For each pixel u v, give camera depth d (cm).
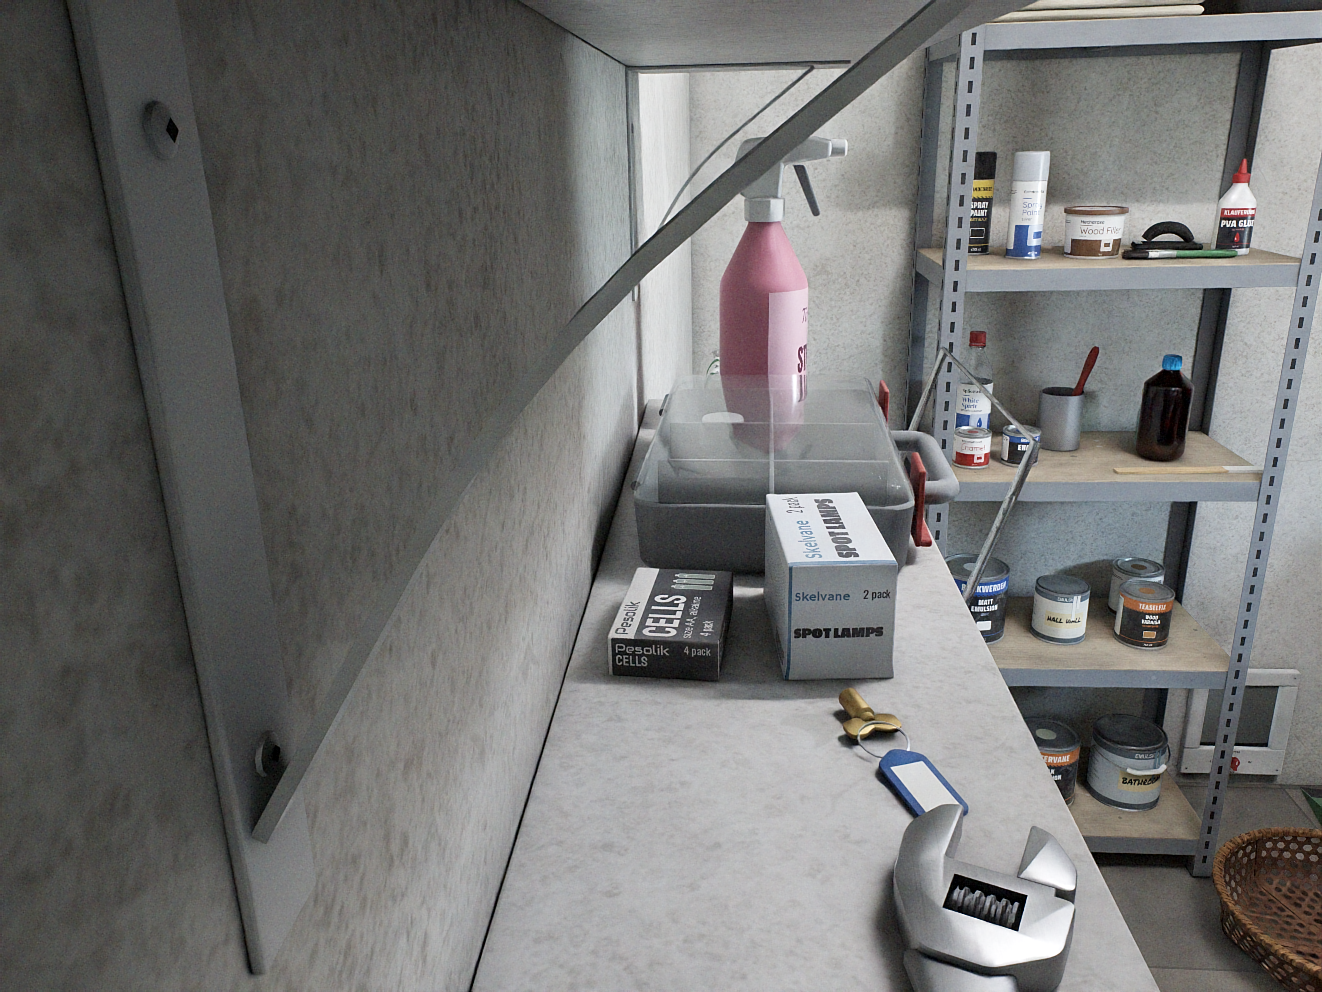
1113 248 199.6
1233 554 243.4
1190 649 223.2
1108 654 221.9
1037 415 224.1
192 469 15.8
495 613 37.6
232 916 17.8
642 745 46.5
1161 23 176.2
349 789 23.2
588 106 62.3
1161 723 255.4
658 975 33.9
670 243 14.1
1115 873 232.5
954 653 53.9
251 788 17.8
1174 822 233.2
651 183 112.3
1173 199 218.8
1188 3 177.9
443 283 30.7
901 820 41.1
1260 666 252.3
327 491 21.9
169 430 15.2
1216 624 249.4
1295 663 251.4
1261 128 213.3
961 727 47.3
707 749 46.0
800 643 50.9
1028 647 225.5
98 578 14.0
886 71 13.2
